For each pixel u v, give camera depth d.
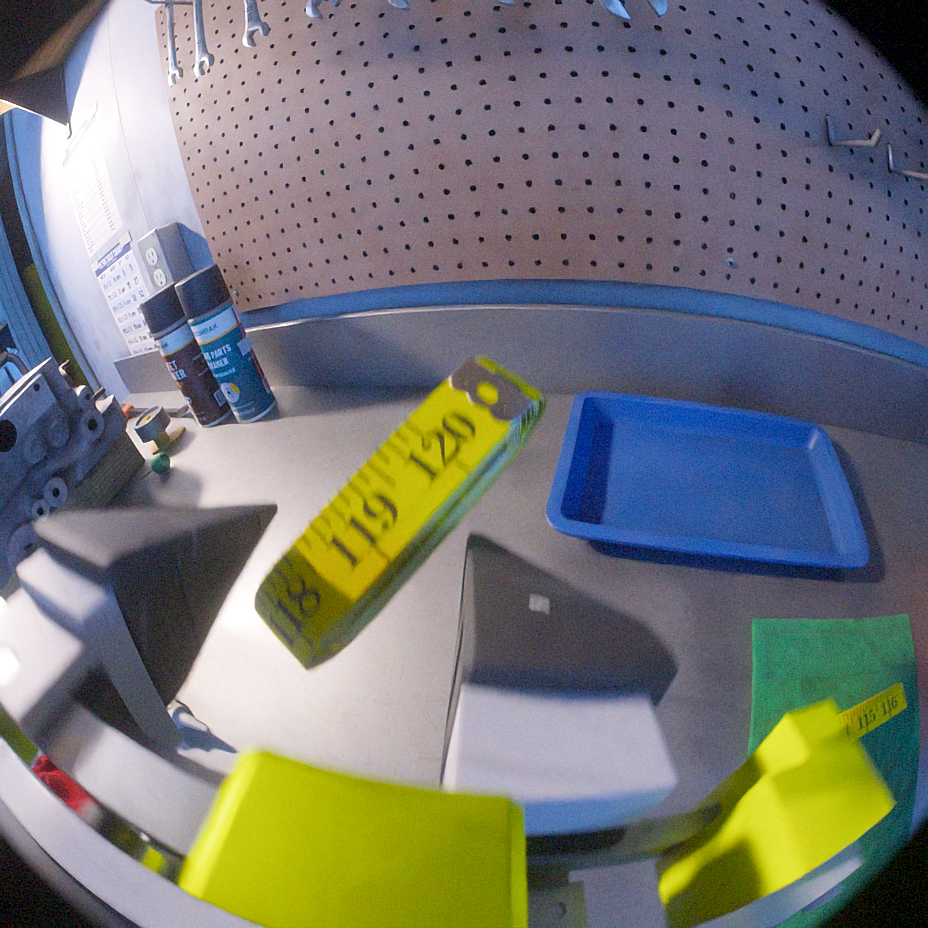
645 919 0.084
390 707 0.214
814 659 0.163
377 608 0.097
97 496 0.410
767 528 0.248
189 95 0.248
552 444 0.367
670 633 0.216
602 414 0.375
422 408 0.094
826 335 0.273
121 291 0.553
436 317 0.407
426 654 0.239
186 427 0.538
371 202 0.332
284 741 0.199
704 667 0.193
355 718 0.210
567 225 0.298
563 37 0.173
